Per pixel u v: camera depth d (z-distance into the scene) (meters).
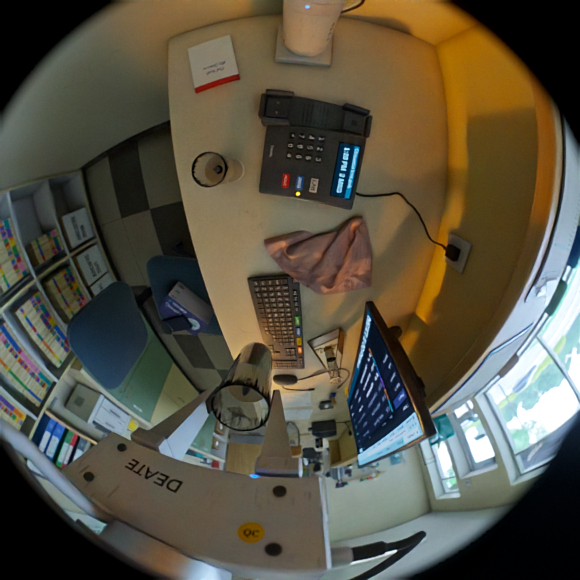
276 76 0.253
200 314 0.791
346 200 0.335
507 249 0.207
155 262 0.758
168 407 1.521
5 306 0.278
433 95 0.231
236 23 0.158
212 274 0.503
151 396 1.326
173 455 0.080
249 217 0.425
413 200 0.390
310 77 0.253
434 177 0.352
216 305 0.560
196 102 0.276
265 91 0.248
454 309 0.386
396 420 0.249
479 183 0.246
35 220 0.582
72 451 0.414
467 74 0.119
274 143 0.318
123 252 1.238
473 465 1.208
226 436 2.845
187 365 2.017
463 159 0.269
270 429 0.106
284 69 0.243
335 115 0.287
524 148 0.097
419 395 0.210
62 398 0.648
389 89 0.249
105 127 0.462
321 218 0.426
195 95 0.265
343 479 2.712
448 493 1.271
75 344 0.374
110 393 0.883
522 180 0.131
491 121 0.142
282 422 0.114
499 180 0.188
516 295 0.138
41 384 0.417
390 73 0.223
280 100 0.266
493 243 0.244
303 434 1.357
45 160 0.344
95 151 0.650
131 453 0.054
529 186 0.119
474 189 0.267
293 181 0.347
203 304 0.843
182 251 1.158
